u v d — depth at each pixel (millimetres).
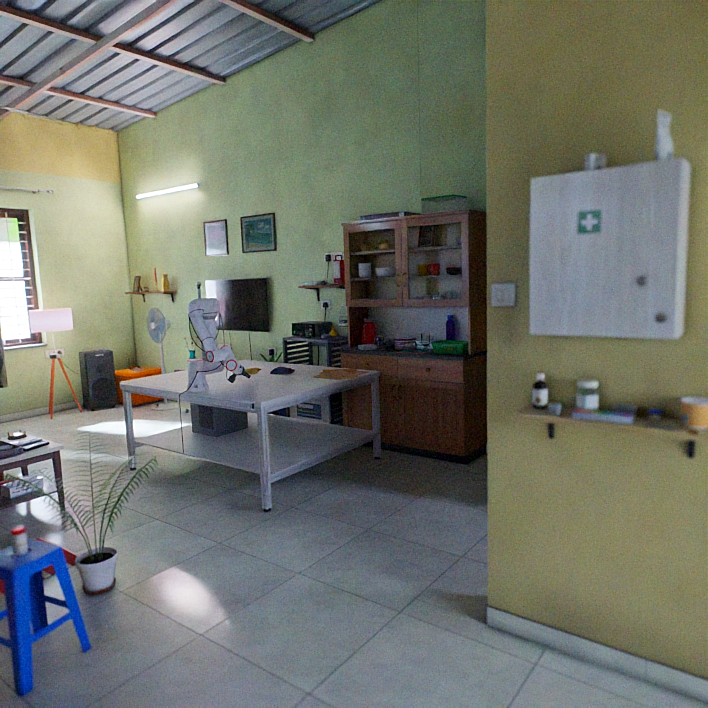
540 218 1875
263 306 5929
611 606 2065
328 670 2134
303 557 3012
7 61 5193
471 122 4403
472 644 2256
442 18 4438
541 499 2173
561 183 1822
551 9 1933
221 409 4568
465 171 4483
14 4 4279
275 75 5527
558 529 2148
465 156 4467
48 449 3642
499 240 2144
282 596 2646
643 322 1730
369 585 2715
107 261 7201
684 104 1740
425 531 3270
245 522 3476
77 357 6959
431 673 2099
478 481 4032
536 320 1926
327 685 2055
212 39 5108
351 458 4646
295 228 5620
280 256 5789
